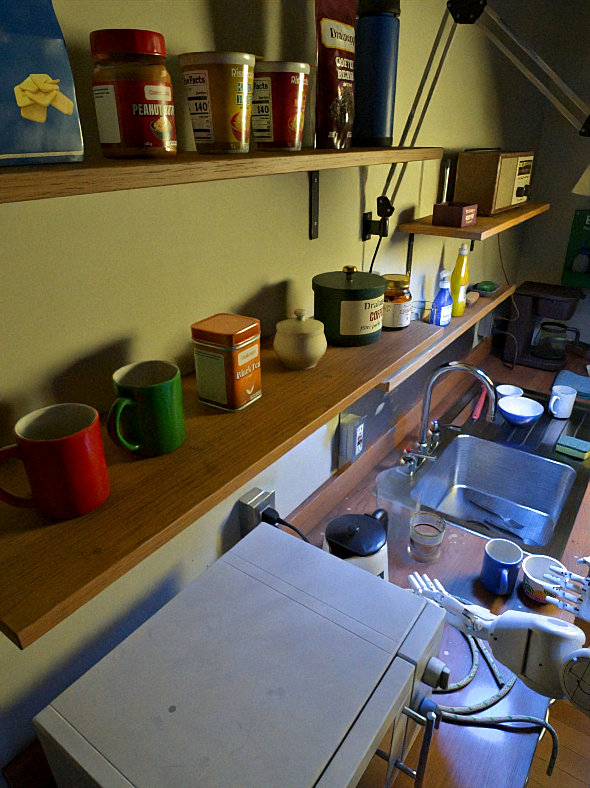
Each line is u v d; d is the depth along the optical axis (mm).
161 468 621
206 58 581
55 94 452
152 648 734
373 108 888
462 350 2114
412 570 1229
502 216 1491
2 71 411
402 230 1359
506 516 1691
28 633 422
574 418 1885
